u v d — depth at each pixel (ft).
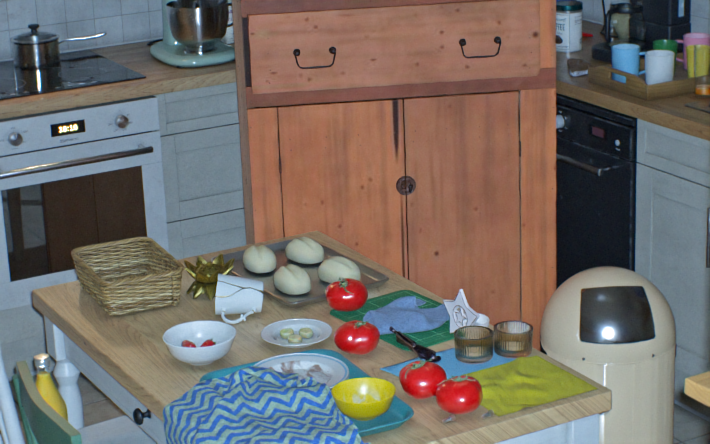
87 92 16.607
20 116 16.428
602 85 15.998
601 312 13.264
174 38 17.632
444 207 14.622
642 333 13.246
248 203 15.254
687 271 15.330
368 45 14.033
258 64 13.971
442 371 10.350
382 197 14.528
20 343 17.294
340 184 14.448
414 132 14.387
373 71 14.105
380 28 14.002
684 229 15.259
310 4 13.950
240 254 13.080
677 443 15.331
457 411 10.046
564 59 17.204
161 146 17.288
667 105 15.213
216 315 11.923
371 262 12.887
